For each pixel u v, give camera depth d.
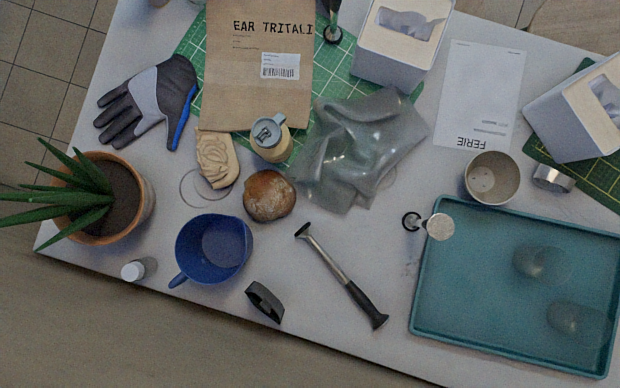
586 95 0.813
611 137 0.810
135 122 0.946
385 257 0.952
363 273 0.951
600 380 0.942
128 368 0.612
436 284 0.945
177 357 0.693
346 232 0.953
